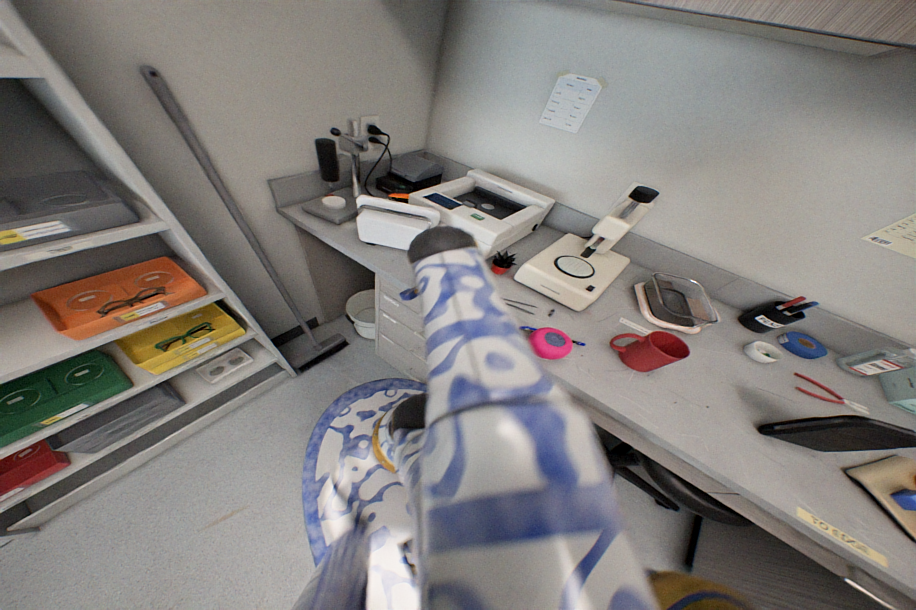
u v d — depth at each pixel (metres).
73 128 0.445
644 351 0.601
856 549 0.457
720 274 0.831
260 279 1.070
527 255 0.901
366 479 0.500
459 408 0.130
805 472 0.535
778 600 0.778
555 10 0.692
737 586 0.868
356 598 0.183
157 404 0.869
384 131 0.972
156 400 0.854
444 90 0.971
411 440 0.316
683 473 0.618
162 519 0.965
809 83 0.555
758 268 0.787
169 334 0.828
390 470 0.511
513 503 0.100
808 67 0.544
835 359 0.767
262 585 0.894
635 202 0.571
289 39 0.629
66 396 0.718
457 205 0.811
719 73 0.610
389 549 0.440
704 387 0.639
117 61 0.494
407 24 0.774
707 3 0.393
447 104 0.996
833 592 0.716
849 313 0.738
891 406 0.679
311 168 0.886
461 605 0.093
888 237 0.620
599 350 0.671
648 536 1.128
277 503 1.037
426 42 0.847
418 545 0.171
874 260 0.654
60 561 0.870
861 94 0.531
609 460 1.183
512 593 0.088
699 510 0.755
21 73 0.320
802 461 0.550
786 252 0.733
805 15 0.358
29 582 0.834
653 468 0.815
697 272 0.863
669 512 1.197
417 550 0.170
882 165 0.567
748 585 0.851
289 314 1.347
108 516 0.952
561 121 0.832
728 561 0.937
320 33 0.659
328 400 1.317
